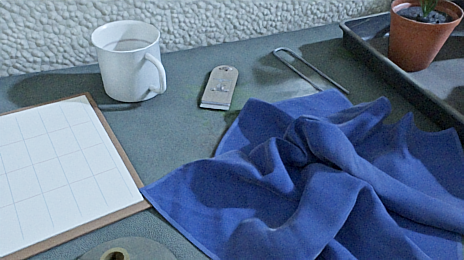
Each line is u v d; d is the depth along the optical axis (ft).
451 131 1.725
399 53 2.069
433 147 1.708
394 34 2.044
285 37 2.394
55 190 1.483
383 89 2.017
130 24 1.937
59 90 1.963
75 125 1.747
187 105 1.899
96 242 1.350
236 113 1.861
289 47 2.310
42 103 1.864
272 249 1.239
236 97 1.953
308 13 2.445
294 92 1.990
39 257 1.311
